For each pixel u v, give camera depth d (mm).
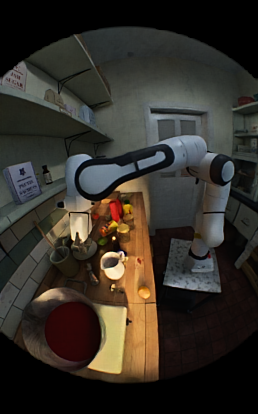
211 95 774
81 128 507
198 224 501
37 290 308
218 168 245
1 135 201
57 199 573
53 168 543
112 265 505
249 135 706
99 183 210
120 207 883
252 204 789
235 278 828
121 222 880
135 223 845
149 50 490
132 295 367
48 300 220
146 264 505
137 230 764
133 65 700
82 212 340
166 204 1777
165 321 682
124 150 1278
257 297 463
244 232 888
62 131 464
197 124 1132
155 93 896
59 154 588
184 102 895
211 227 390
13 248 267
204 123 1056
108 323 231
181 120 1157
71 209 309
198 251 511
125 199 1249
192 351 324
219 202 356
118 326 222
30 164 240
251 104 454
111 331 206
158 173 1538
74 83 477
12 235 274
